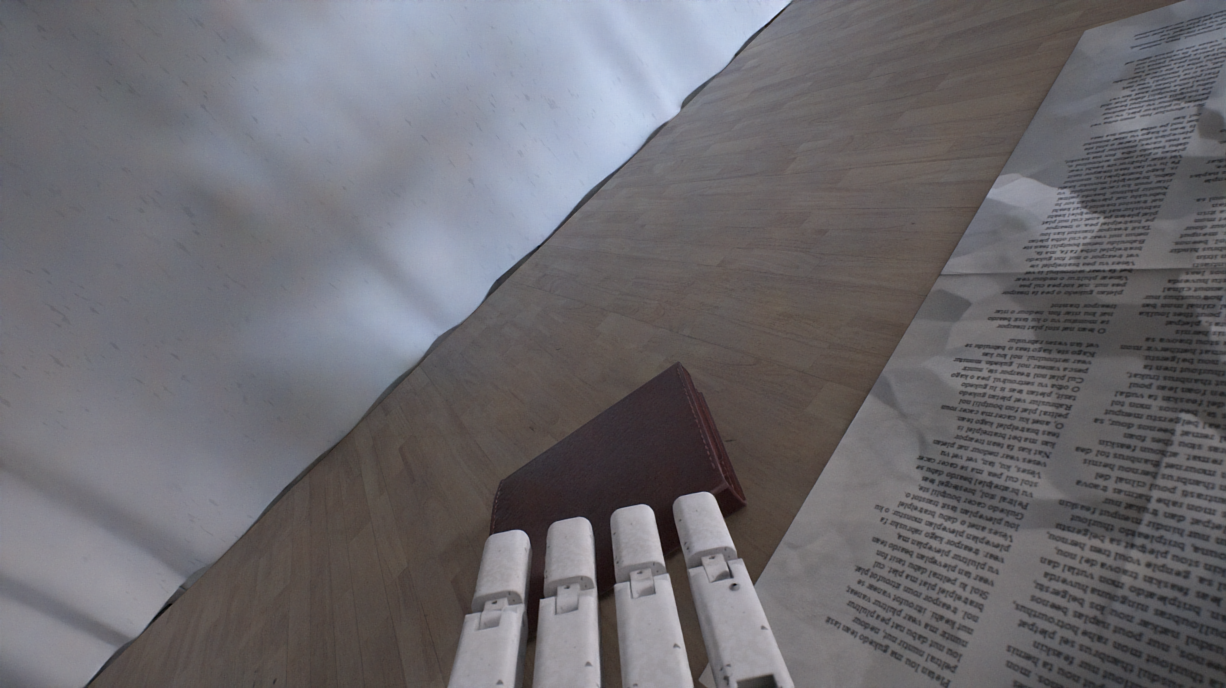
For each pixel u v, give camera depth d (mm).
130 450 518
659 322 366
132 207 499
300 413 569
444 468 403
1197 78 239
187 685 406
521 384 423
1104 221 217
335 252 579
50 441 492
